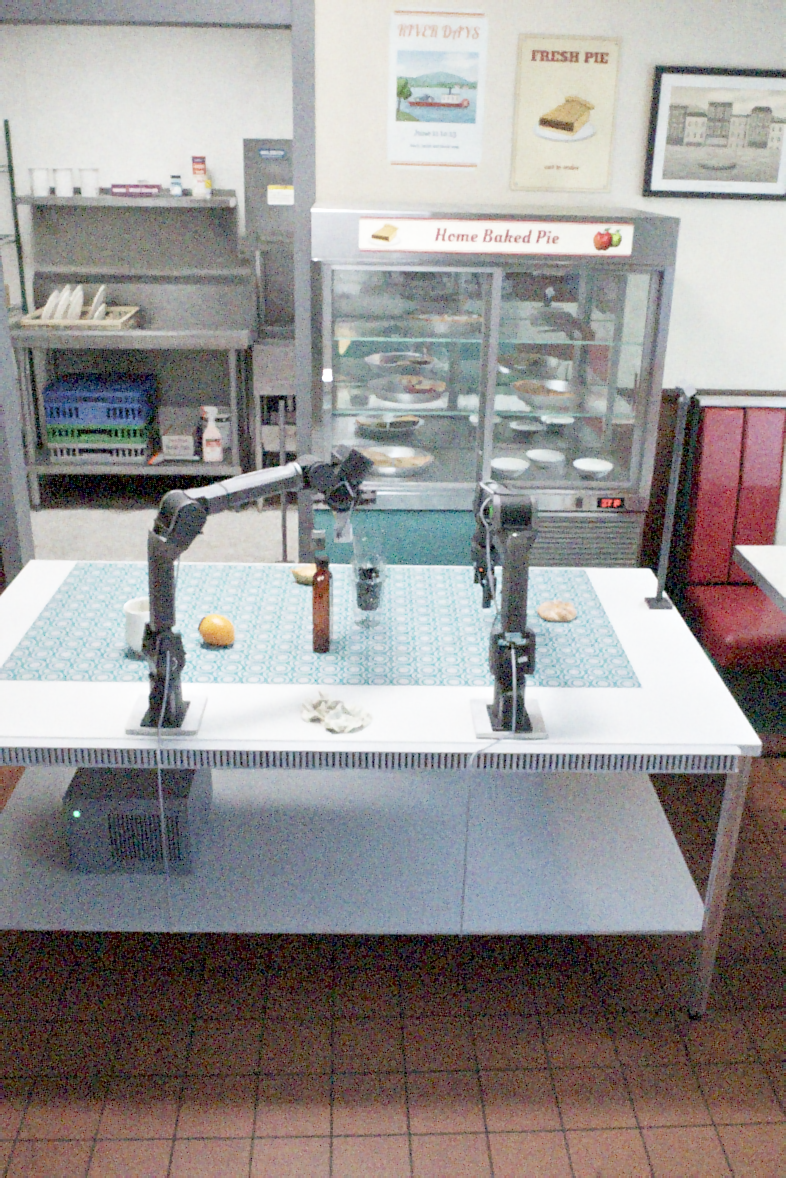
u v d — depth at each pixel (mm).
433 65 2960
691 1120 2053
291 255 5522
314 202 3076
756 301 3261
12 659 2264
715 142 3064
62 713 2058
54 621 2450
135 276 5580
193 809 2369
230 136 5353
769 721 3245
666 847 2508
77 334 4980
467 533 2966
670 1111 2073
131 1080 2112
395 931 2222
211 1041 2213
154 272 5593
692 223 3162
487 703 2113
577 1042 2235
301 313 3197
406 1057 2187
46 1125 2005
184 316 5632
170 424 5914
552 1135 2016
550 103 3011
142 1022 2256
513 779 2768
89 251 5535
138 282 5563
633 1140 2009
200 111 5301
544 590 2694
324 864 2420
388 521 2941
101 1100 2064
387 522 2942
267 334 5674
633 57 2977
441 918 2257
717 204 3144
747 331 3296
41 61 5174
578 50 2960
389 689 2184
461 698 2155
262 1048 2200
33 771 2745
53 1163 1929
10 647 2321
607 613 2571
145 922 2221
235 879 2361
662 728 2059
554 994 2364
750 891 2712
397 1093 2101
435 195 3097
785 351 3326
